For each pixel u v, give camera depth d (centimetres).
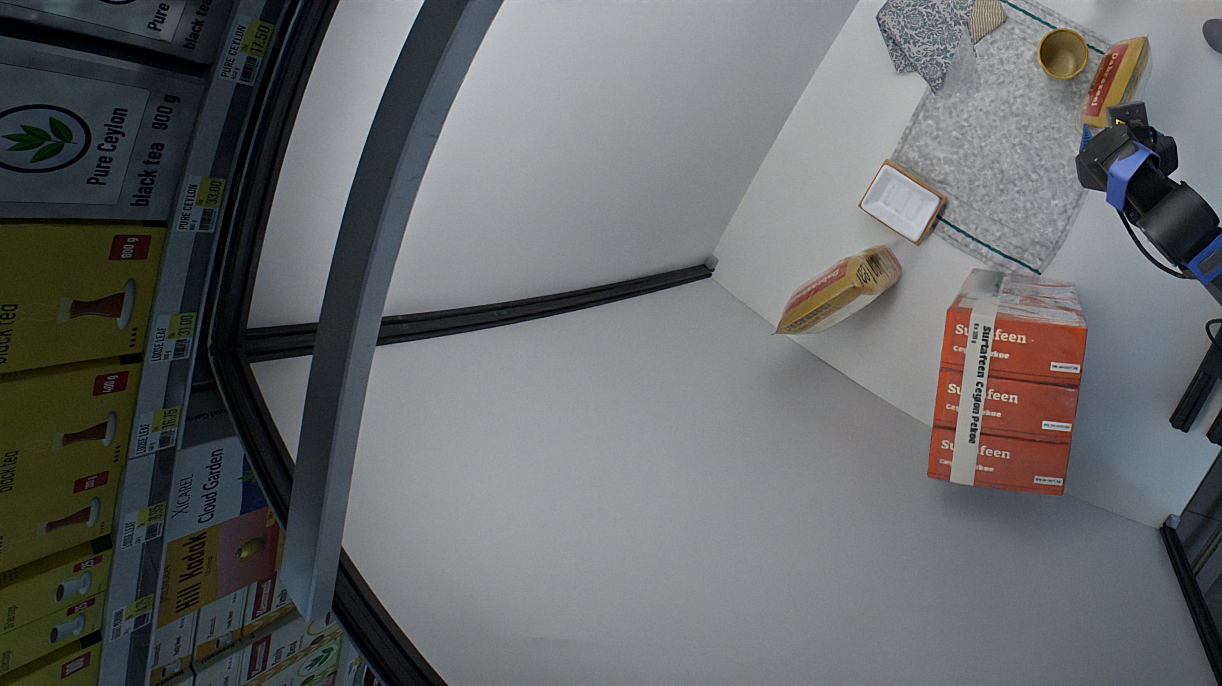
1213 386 79.0
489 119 35.3
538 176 43.0
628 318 58.3
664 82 58.7
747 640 24.0
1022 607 43.3
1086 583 51.8
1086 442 78.5
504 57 35.5
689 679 17.4
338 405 8.9
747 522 38.2
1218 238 44.7
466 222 34.4
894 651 30.1
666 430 44.0
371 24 22.1
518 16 35.8
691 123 67.2
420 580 10.4
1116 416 80.0
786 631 27.1
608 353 49.0
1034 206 90.7
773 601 29.8
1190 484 75.6
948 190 91.3
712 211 81.4
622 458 35.7
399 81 13.8
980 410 57.4
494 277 38.9
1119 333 84.5
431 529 14.1
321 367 9.2
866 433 67.5
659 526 30.8
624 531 27.6
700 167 73.3
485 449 24.2
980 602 41.9
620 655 16.0
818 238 88.5
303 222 17.1
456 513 16.9
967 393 58.1
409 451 17.7
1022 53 98.7
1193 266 44.5
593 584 20.4
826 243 88.3
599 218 54.5
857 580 37.9
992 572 48.2
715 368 61.4
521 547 18.8
